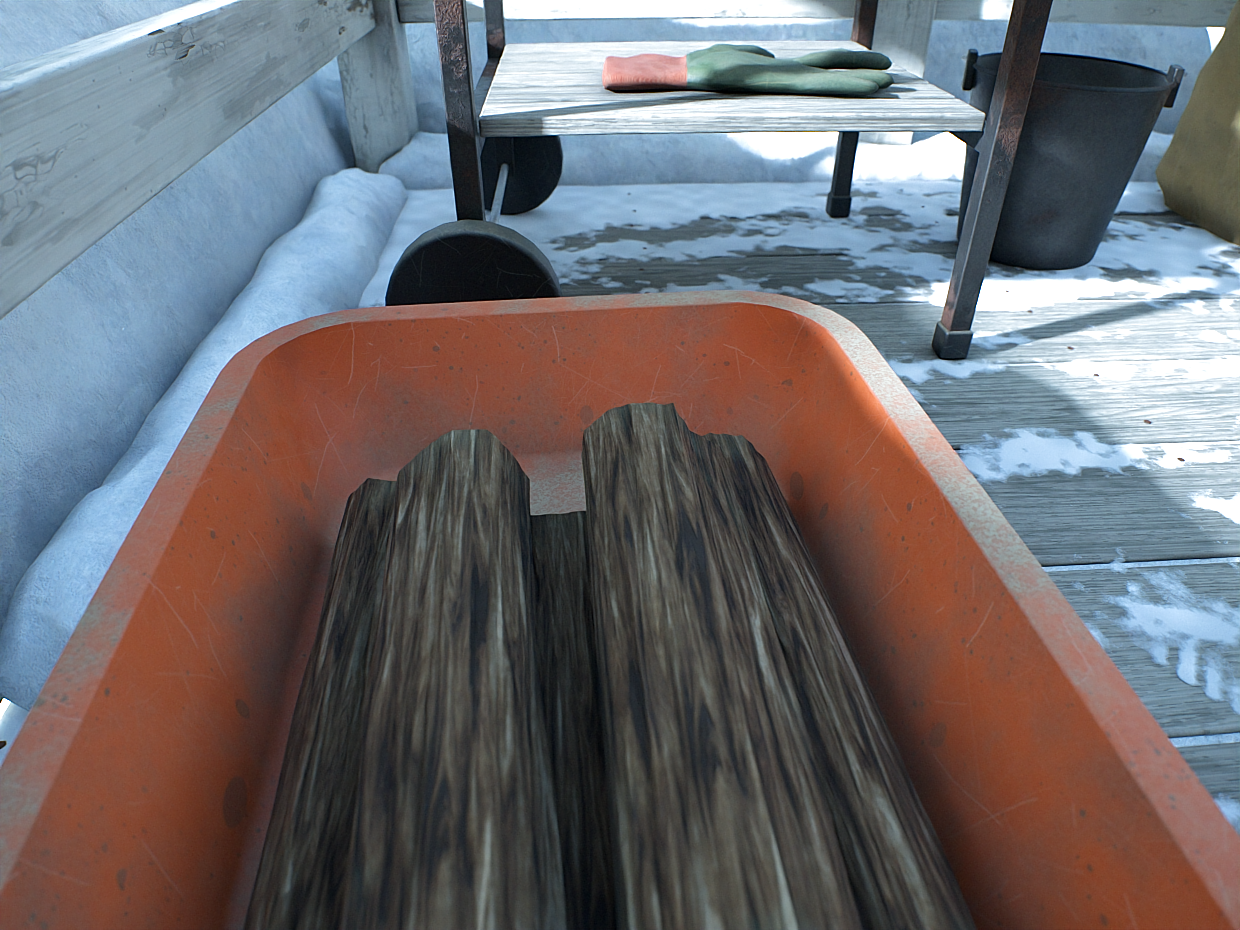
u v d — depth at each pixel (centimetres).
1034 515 59.2
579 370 62.2
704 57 74.0
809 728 36.4
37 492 51.3
